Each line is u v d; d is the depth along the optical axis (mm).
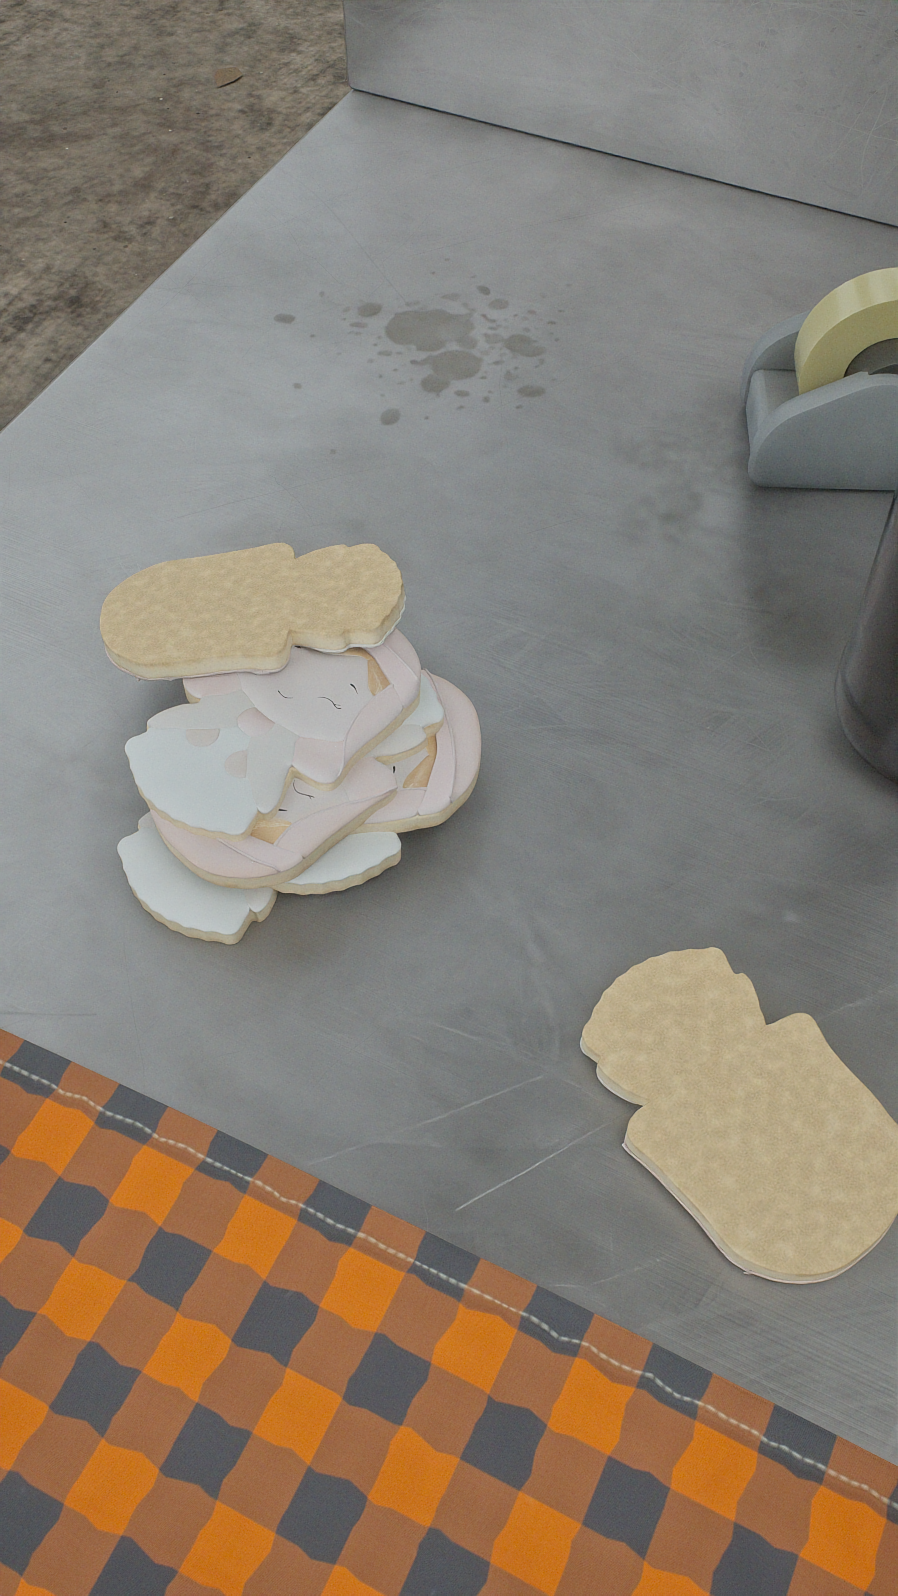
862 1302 375
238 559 492
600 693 498
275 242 657
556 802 471
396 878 454
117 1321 373
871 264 644
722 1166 387
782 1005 426
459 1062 416
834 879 452
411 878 454
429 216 668
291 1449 354
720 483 560
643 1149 390
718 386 594
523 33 670
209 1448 355
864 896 448
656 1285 378
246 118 2425
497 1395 361
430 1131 404
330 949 439
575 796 472
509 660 507
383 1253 383
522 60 680
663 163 687
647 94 665
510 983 431
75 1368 366
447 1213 390
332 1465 352
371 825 443
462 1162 399
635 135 683
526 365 603
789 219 665
